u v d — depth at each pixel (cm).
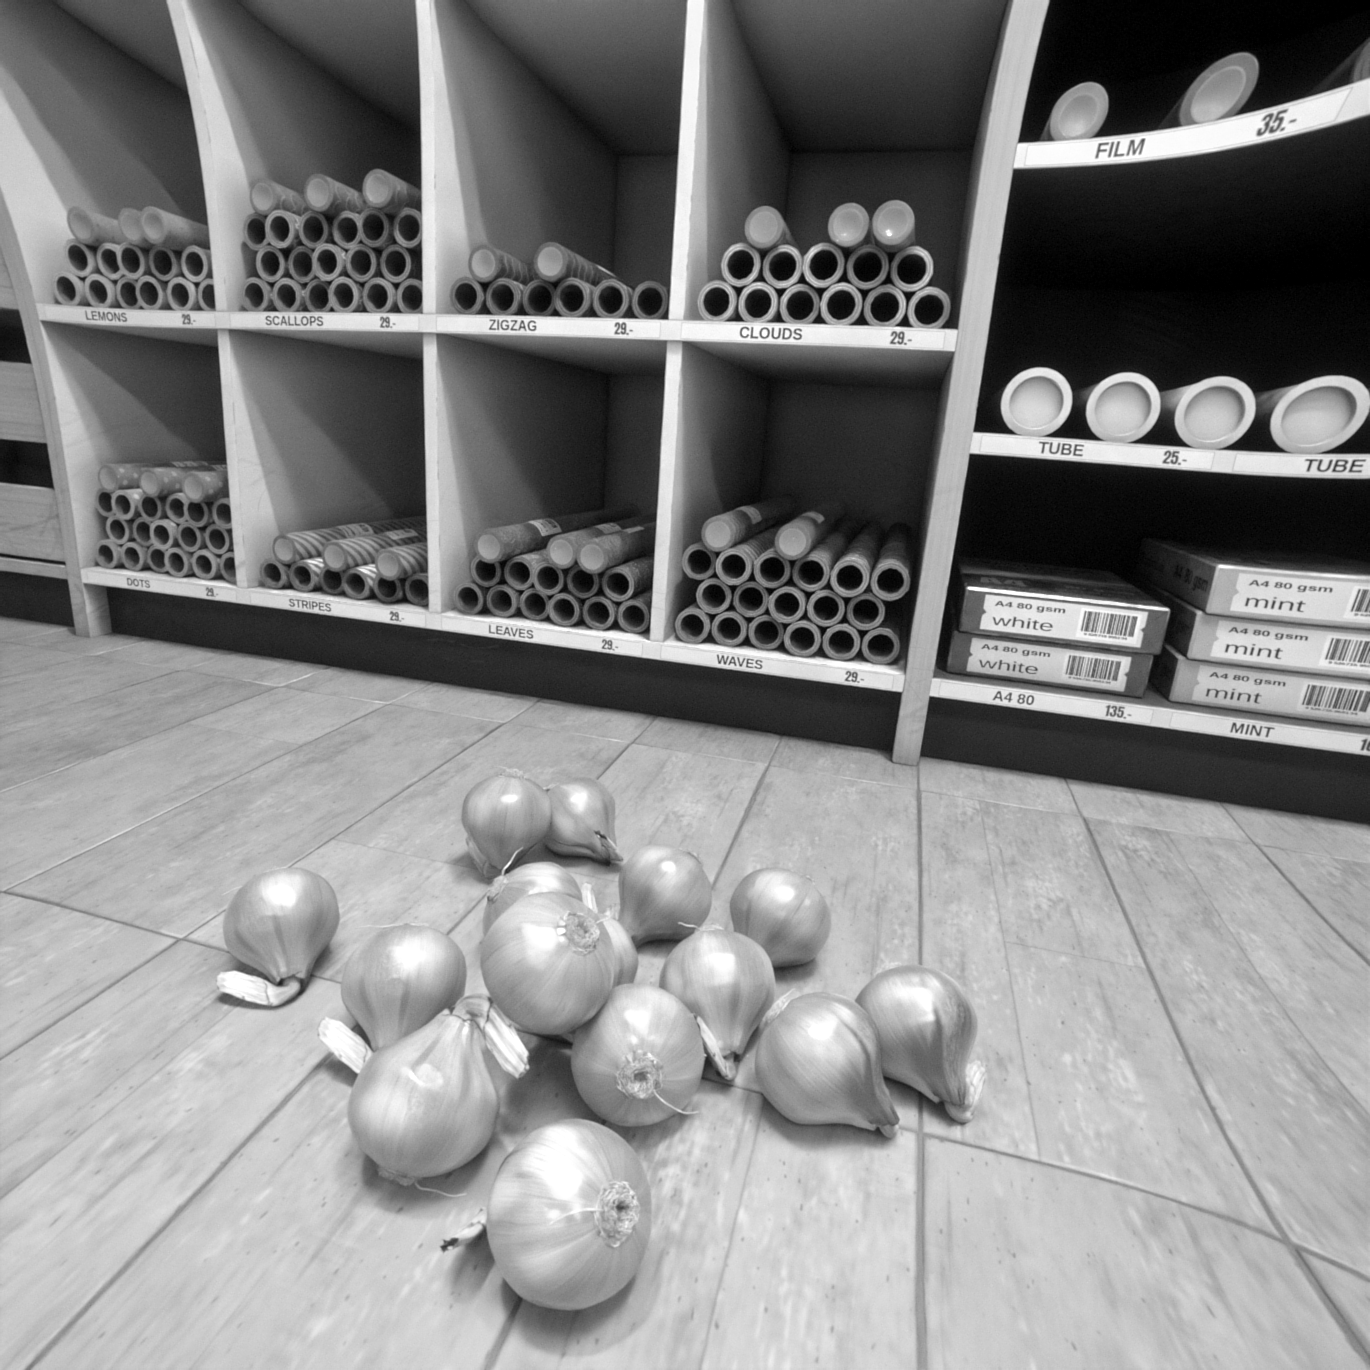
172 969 55.7
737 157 106.9
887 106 119.5
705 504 116.8
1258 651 88.7
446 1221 39.4
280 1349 33.9
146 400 135.4
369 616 116.0
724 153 100.6
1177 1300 38.5
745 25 99.3
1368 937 69.3
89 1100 44.9
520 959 41.7
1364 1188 45.9
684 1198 41.4
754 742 104.6
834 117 124.7
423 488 161.3
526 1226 33.4
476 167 105.7
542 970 41.4
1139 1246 40.5
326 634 123.6
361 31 108.6
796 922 56.6
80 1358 34.2
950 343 86.9
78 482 126.2
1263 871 79.1
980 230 83.3
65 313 116.6
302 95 117.4
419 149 144.3
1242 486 136.5
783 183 138.3
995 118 80.5
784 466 156.4
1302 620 86.4
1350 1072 53.7
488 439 119.1
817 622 101.3
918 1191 42.7
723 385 117.1
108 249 116.0
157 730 96.4
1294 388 81.4
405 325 103.1
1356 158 82.8
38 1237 38.3
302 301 109.3
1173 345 134.0
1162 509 140.8
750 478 146.7
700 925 61.1
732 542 101.0
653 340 97.3
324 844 73.6
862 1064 43.8
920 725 98.6
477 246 100.0
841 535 125.3
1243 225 98.0
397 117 136.3
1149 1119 48.1
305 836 74.6
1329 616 85.7
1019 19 78.3
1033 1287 38.0
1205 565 90.5
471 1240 38.5
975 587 95.4
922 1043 46.6
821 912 57.8
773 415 154.5
